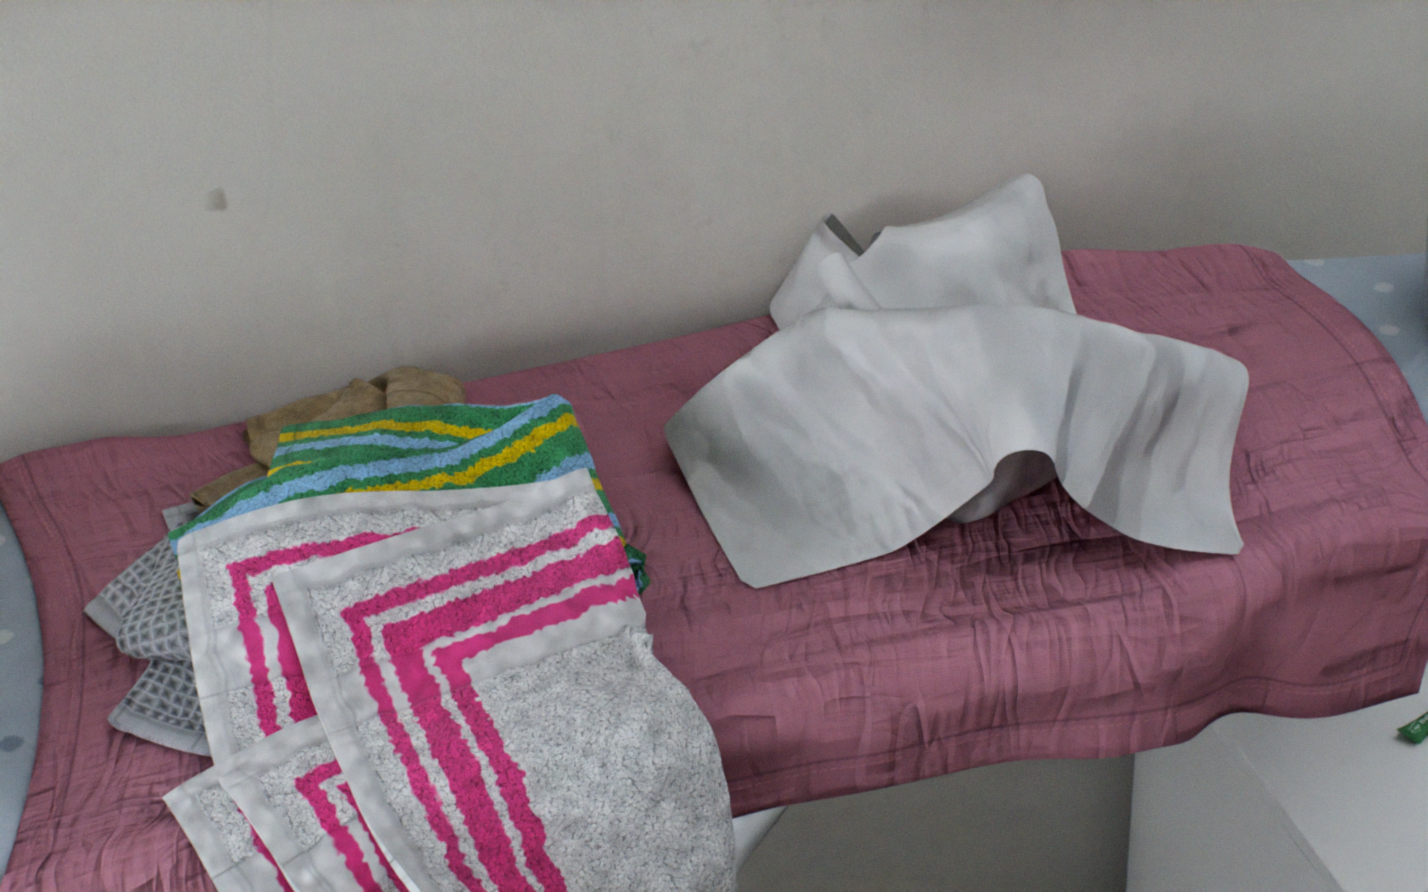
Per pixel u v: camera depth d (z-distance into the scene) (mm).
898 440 1096
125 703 1030
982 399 1032
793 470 1136
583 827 974
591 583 1044
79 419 1233
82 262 1187
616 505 1152
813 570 1096
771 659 1045
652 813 981
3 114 1133
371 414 1124
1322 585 1078
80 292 1195
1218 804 1435
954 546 1109
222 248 1206
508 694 999
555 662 1015
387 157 1207
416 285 1251
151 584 1080
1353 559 1086
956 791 1575
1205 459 1113
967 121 1299
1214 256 1303
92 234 1180
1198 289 1290
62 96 1138
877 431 1101
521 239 1255
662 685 1010
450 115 1205
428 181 1221
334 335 1252
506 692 1000
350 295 1242
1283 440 1166
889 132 1288
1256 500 1126
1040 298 1194
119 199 1175
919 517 1100
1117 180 1350
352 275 1236
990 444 1027
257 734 994
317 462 1052
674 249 1287
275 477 1045
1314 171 1389
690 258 1293
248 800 958
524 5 1185
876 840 1577
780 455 1140
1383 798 1346
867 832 1570
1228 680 1088
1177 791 1495
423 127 1204
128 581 1101
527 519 1054
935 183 1315
